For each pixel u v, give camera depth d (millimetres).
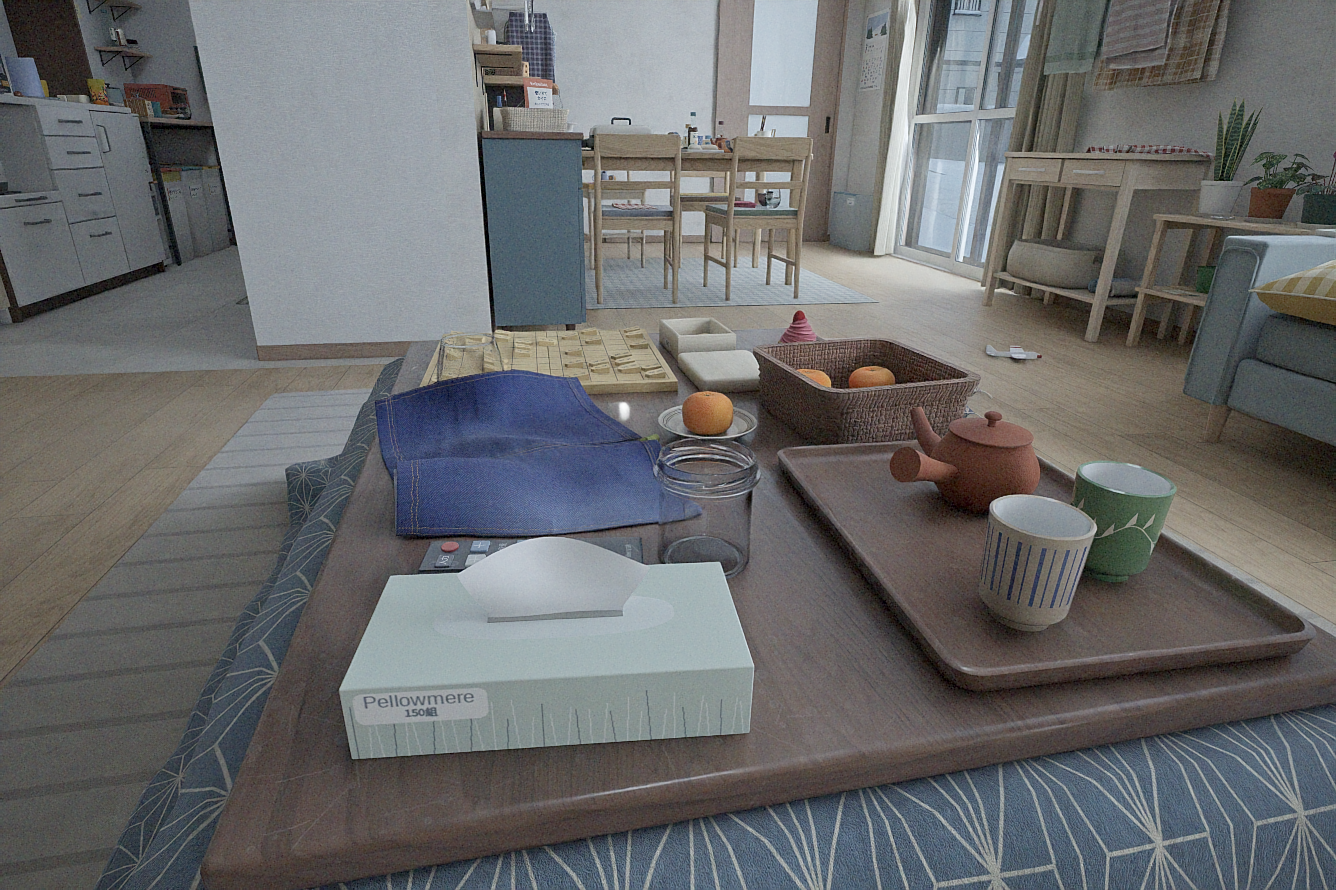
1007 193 3556
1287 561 1426
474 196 2559
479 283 2671
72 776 898
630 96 5685
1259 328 1856
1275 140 2683
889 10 5378
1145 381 2552
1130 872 419
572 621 454
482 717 411
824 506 669
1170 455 1924
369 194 2496
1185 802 442
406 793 393
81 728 972
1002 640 513
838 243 6059
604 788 398
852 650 511
